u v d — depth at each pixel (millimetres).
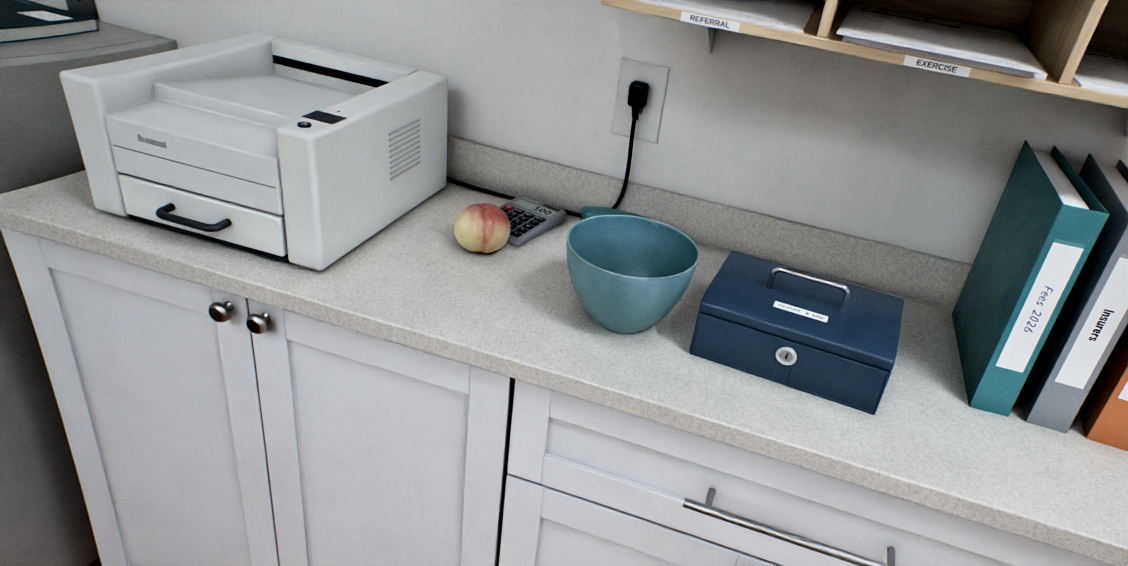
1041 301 938
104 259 1124
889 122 1178
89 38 1409
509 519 1128
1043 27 955
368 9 1344
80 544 1602
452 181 1413
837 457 899
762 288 1038
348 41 1383
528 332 1030
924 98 1149
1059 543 862
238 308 1092
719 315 996
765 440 915
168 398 1238
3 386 1355
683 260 1085
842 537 972
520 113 1348
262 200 1046
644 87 1231
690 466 993
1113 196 942
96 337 1220
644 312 999
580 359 993
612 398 954
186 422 1253
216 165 1040
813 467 912
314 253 1064
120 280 1135
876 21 986
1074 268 910
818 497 947
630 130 1297
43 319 1223
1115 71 920
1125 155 1108
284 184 1024
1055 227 894
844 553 926
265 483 1256
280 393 1147
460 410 1067
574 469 1046
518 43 1292
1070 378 970
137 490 1379
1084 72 889
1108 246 909
